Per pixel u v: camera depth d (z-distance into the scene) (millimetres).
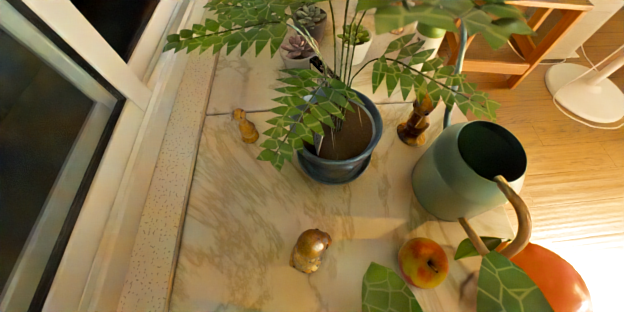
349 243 339
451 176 277
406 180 385
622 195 905
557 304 204
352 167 325
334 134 332
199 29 191
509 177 312
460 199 280
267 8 196
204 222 355
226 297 306
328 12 614
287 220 356
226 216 360
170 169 395
